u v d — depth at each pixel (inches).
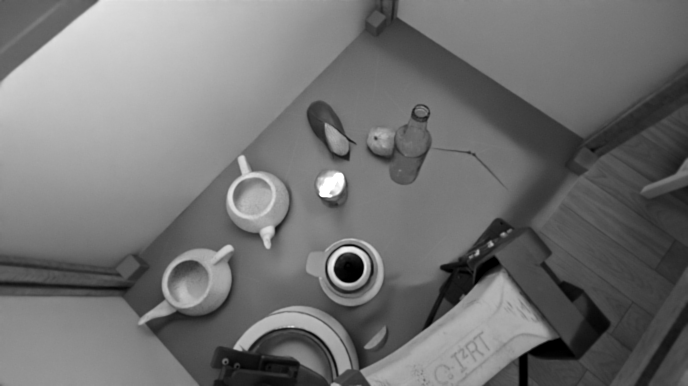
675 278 55.89
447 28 32.59
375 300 28.68
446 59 34.49
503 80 32.69
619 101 26.24
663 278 56.00
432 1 31.37
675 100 21.79
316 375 19.44
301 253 30.11
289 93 32.87
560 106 30.41
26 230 20.55
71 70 16.82
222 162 31.65
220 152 30.44
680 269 56.22
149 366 24.94
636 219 58.77
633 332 54.14
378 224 30.39
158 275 30.34
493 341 10.51
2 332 18.12
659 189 56.37
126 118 20.91
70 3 10.05
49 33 10.13
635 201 59.60
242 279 29.80
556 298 10.90
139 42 18.53
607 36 23.29
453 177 31.14
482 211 30.15
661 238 57.69
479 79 33.66
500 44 29.80
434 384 10.01
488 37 30.12
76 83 17.39
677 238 57.54
